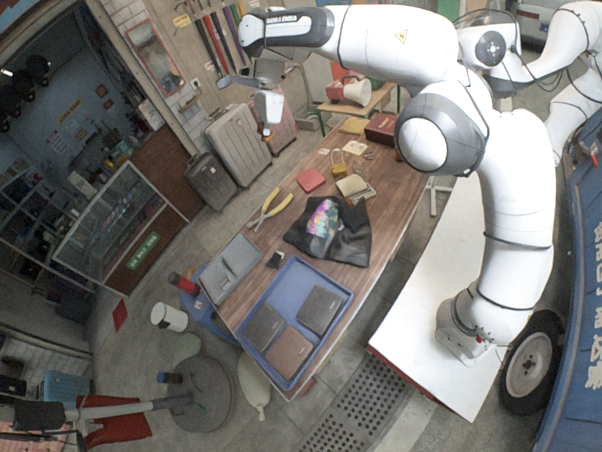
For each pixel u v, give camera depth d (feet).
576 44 0.455
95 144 12.762
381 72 0.789
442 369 1.535
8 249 4.241
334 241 2.047
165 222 6.486
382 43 0.664
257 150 6.571
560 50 0.570
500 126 0.542
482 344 1.323
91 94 10.851
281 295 1.976
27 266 4.616
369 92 3.574
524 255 0.633
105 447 3.167
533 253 0.603
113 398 1.864
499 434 1.739
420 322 1.858
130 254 5.819
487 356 1.411
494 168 0.606
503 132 0.529
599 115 1.618
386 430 2.507
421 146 0.674
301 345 1.601
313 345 1.607
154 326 5.128
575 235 1.492
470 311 0.930
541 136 0.432
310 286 1.935
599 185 1.107
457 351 1.545
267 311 1.865
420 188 2.134
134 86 5.041
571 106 0.824
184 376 3.395
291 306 1.882
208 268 2.380
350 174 2.595
